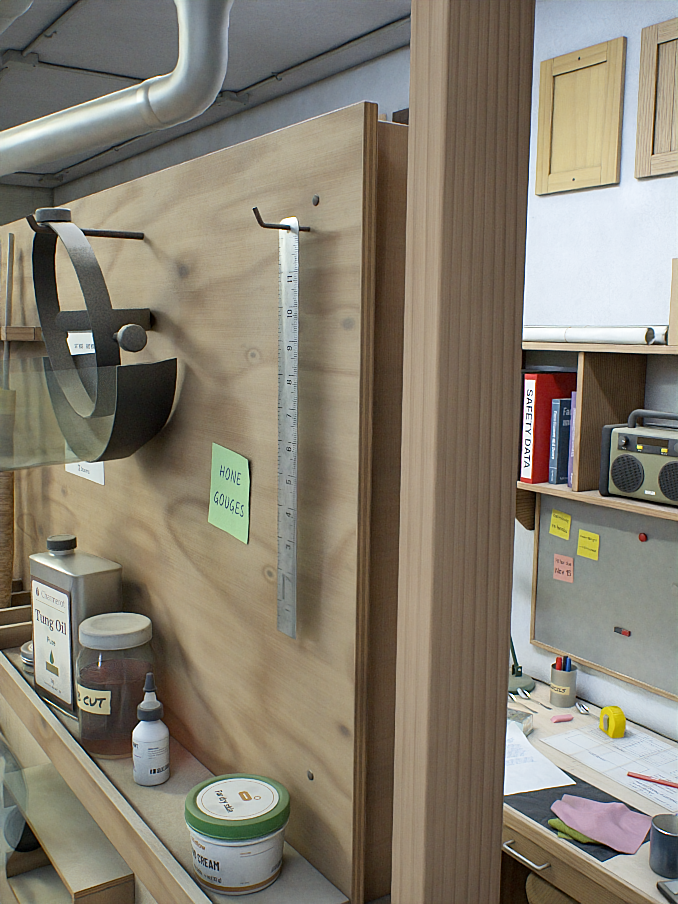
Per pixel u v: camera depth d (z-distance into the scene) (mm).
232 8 2850
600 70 2497
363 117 618
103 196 1039
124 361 1018
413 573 625
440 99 570
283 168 708
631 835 1967
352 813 688
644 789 2170
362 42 3109
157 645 992
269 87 3780
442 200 576
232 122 4291
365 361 642
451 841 649
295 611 702
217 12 1173
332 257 660
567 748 2382
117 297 1023
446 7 560
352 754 681
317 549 703
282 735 770
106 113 1277
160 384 871
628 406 2423
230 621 838
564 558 2722
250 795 727
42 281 971
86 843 1166
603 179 2502
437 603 614
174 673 958
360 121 620
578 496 2335
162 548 962
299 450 716
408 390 616
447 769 638
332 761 706
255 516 784
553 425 2456
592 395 2338
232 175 778
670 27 2296
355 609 666
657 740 2435
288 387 689
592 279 2581
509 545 645
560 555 2734
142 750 857
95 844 1164
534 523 2823
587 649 2672
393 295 699
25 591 1388
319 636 709
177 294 888
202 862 701
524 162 609
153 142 4934
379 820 757
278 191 716
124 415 860
